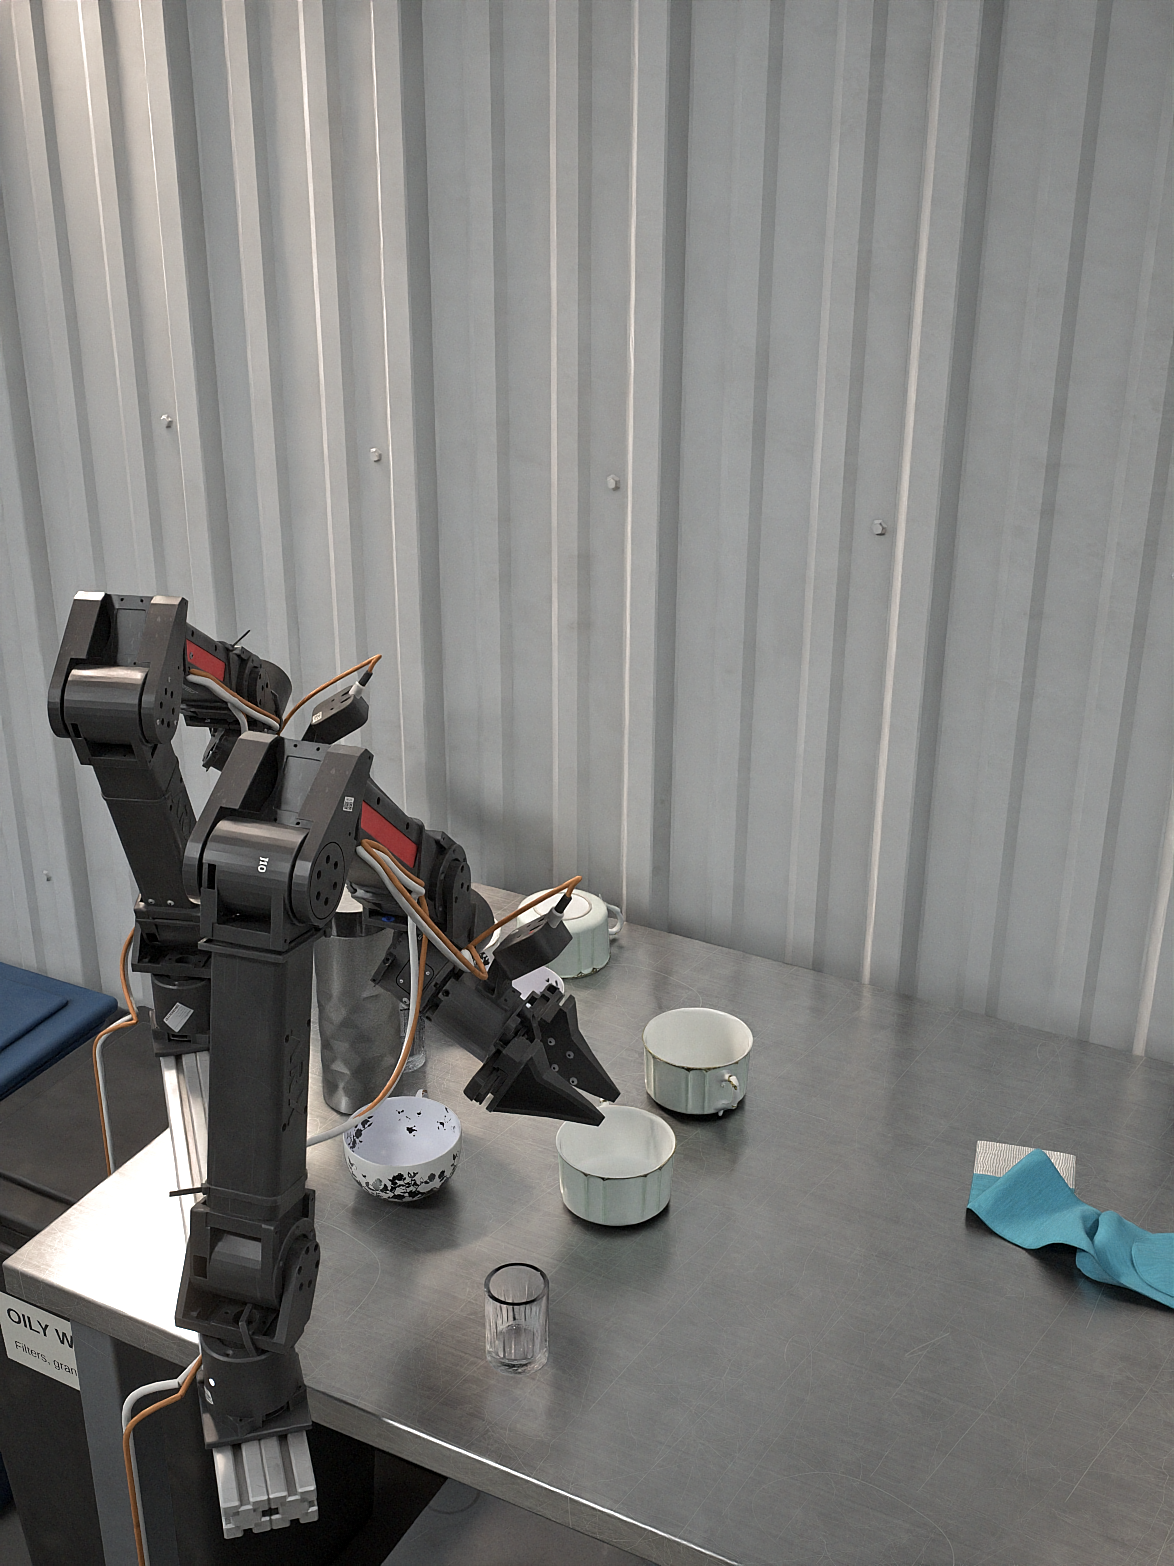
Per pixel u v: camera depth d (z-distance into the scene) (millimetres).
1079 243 1483
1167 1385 1322
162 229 1874
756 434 1673
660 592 1768
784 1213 1493
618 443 1747
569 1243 1459
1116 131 1441
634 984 1807
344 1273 1427
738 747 1804
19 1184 1969
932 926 1787
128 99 1858
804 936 1852
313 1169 1543
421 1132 1555
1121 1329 1373
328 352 1853
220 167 1838
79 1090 2107
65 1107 2077
